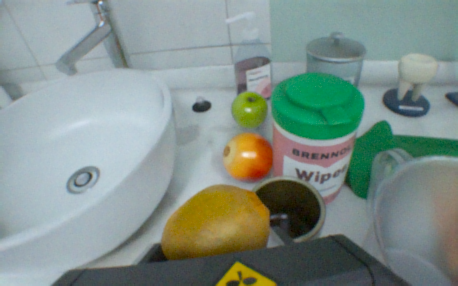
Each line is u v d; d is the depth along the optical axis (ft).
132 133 1.689
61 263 0.861
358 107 0.880
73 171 1.487
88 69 2.264
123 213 0.931
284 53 1.988
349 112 0.860
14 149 1.496
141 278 0.214
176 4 1.811
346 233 1.083
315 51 1.490
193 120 1.877
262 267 0.212
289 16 1.797
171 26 1.926
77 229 0.796
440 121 1.562
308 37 1.878
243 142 1.234
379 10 1.670
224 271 0.212
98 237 0.887
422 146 1.405
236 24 1.862
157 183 1.078
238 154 1.215
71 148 1.652
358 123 0.897
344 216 1.150
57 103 1.670
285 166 1.073
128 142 1.631
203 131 1.765
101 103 1.768
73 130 1.752
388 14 1.676
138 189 0.955
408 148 1.374
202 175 1.457
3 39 2.140
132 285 0.203
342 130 0.864
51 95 1.629
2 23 2.034
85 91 1.712
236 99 1.653
